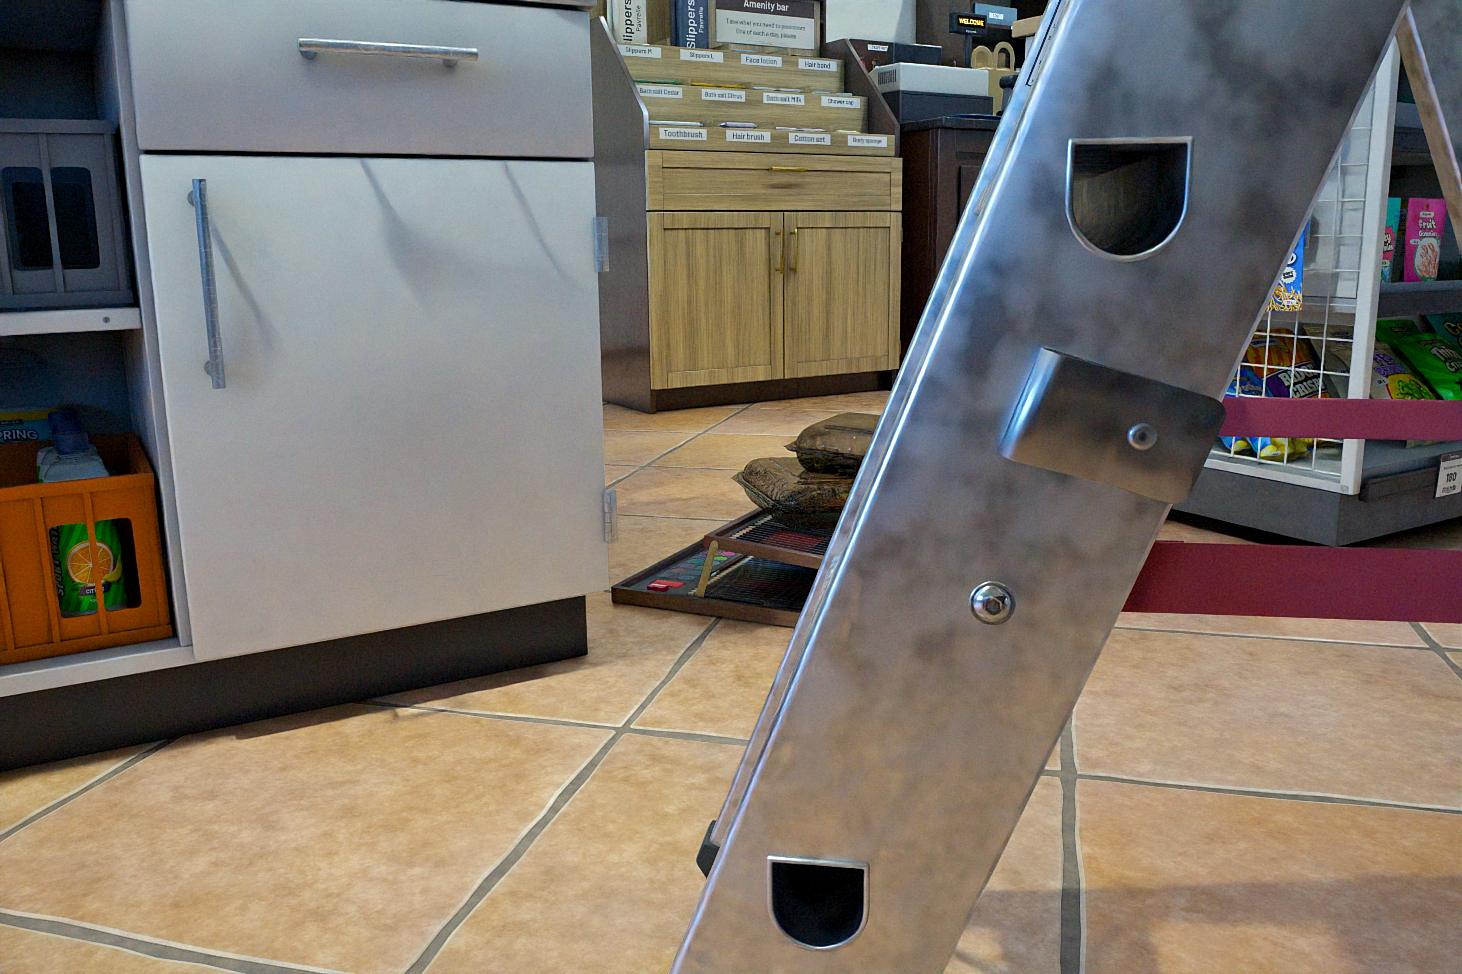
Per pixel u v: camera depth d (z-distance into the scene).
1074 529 0.363
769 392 3.588
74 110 1.454
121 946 0.839
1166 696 1.273
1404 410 0.700
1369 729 1.178
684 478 2.457
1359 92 0.324
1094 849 0.959
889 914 0.402
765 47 3.796
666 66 3.477
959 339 0.357
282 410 1.150
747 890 0.409
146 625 1.170
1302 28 0.323
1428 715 1.209
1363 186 1.669
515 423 1.277
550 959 0.820
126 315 1.090
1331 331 2.178
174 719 1.190
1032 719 0.378
